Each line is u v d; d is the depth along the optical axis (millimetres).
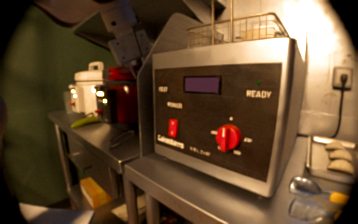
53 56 1078
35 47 977
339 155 397
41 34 989
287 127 237
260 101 245
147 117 454
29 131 1026
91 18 888
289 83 219
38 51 997
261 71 237
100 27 1060
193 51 311
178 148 375
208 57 292
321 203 252
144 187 362
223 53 273
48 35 1025
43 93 1067
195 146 341
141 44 485
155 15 892
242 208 261
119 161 423
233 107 275
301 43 482
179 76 340
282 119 231
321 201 258
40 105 1063
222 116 290
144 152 464
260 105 246
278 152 241
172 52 345
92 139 578
